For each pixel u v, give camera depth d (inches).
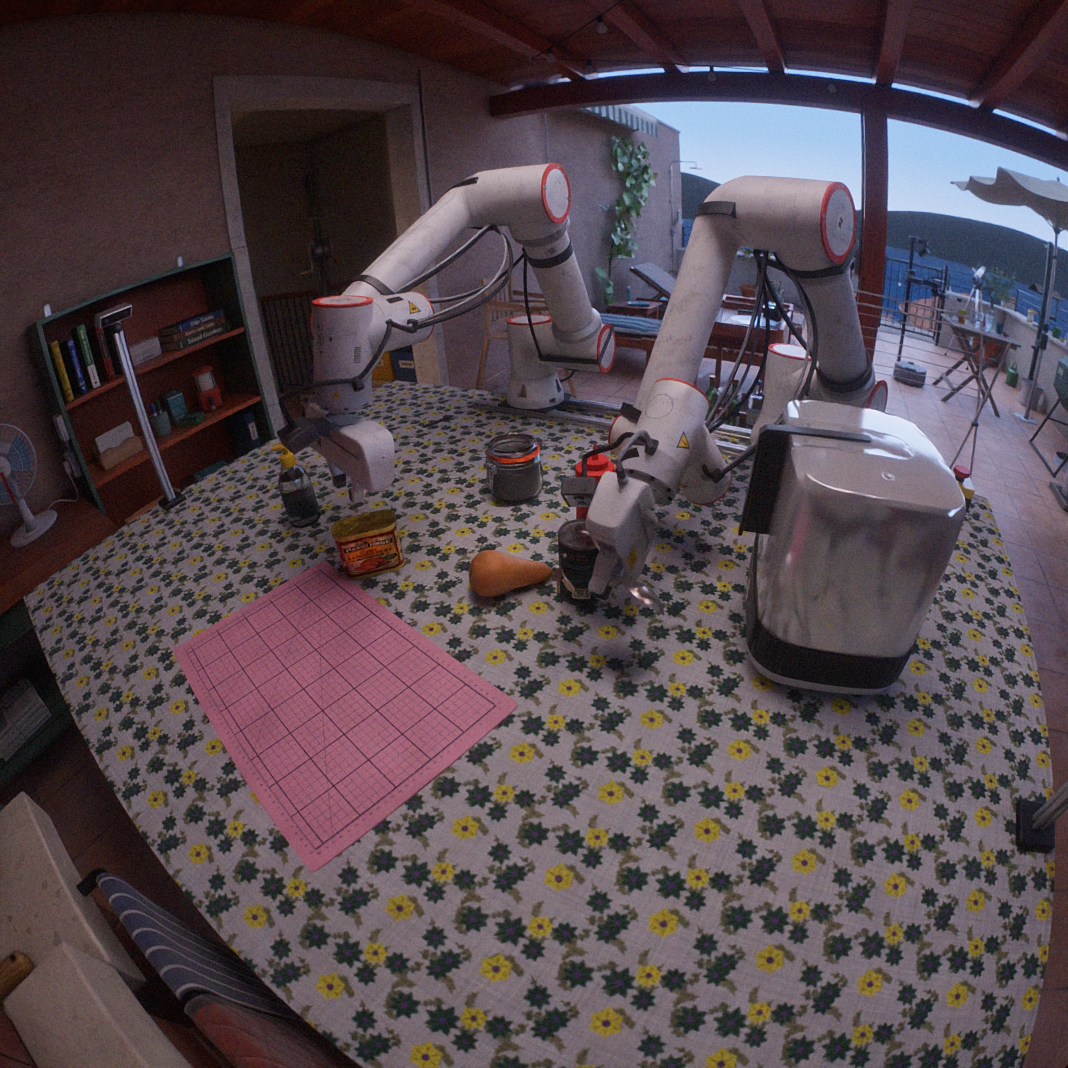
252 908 14.72
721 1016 11.05
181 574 33.25
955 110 59.02
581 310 42.08
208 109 56.47
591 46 85.17
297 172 153.41
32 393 49.73
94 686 23.89
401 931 14.58
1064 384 94.66
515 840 17.73
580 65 95.12
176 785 19.12
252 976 17.09
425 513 37.89
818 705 21.38
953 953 10.11
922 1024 8.27
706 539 33.01
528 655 25.91
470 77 102.77
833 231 21.15
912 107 64.75
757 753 19.84
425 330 28.43
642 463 23.91
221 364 77.14
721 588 28.96
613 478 21.76
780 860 15.61
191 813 17.99
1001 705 18.67
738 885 15.12
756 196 22.78
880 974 10.65
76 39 30.18
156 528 39.19
